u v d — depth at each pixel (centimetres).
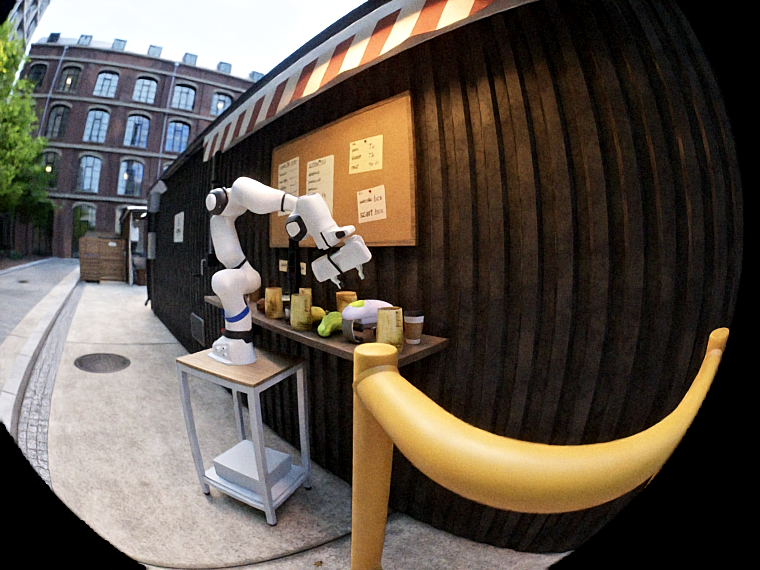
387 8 105.6
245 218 223.3
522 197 88.0
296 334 113.1
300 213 105.6
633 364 56.7
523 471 20.7
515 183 91.5
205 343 285.8
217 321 259.5
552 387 74.2
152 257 500.5
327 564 72.3
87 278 808.3
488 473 22.7
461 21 101.6
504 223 92.4
